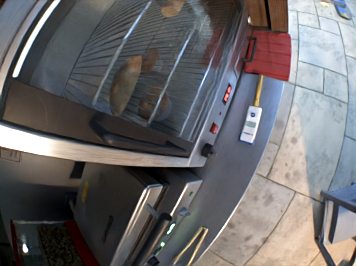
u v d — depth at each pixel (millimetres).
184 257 369
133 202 264
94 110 140
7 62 59
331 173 626
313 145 791
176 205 331
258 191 983
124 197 282
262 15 362
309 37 896
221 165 406
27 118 89
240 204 1036
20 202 402
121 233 262
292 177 844
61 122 116
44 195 515
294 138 911
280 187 882
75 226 479
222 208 364
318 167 720
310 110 858
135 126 190
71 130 127
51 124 109
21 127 85
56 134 119
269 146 1030
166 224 224
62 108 114
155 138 227
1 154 323
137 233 293
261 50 395
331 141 686
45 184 516
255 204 961
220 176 398
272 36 379
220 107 374
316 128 799
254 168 347
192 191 374
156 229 226
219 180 396
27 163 432
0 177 319
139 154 205
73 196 616
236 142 397
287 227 724
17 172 393
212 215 374
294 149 891
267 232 810
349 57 573
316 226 559
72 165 620
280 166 932
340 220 338
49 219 544
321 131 764
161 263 403
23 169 418
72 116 124
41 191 500
